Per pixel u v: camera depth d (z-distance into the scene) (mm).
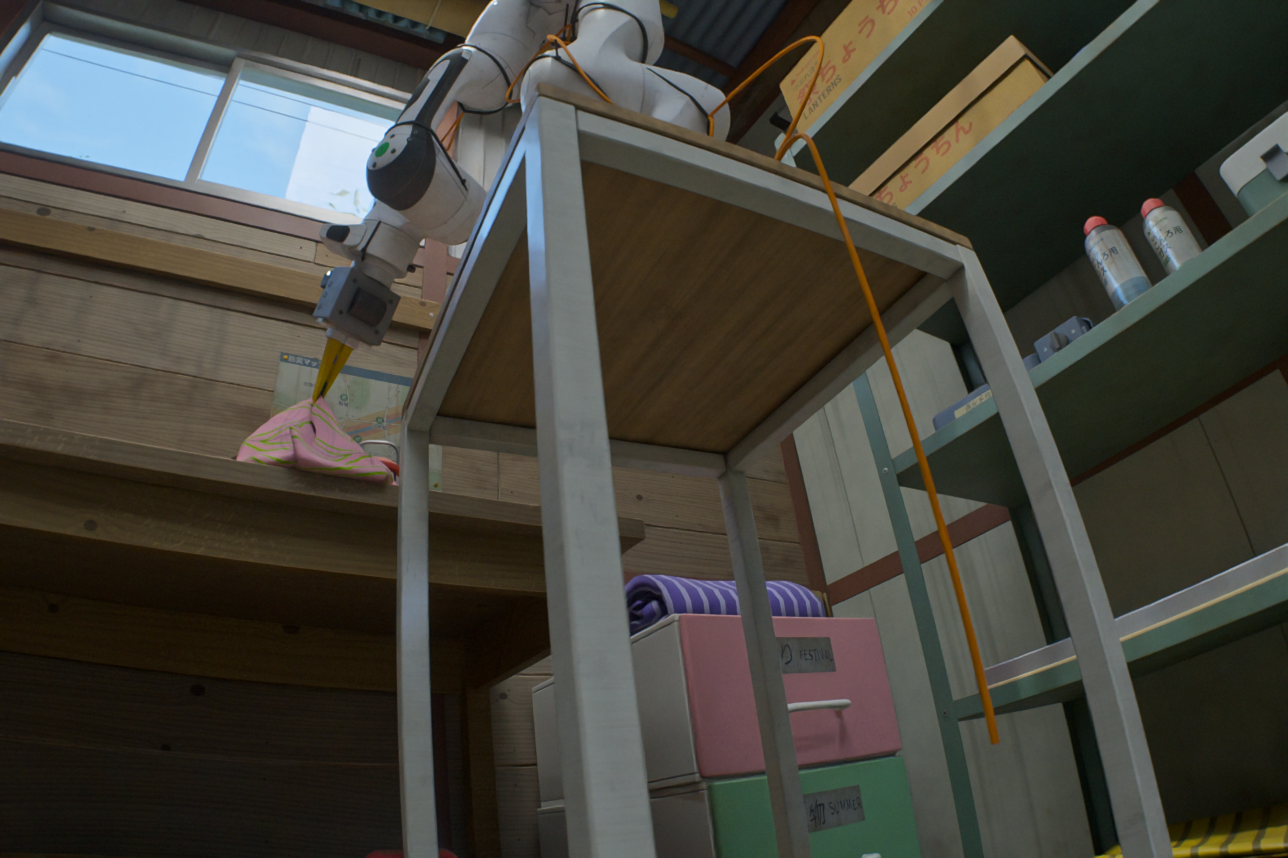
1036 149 1160
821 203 536
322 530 797
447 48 2234
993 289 1511
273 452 818
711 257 603
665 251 591
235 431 1333
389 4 1850
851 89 1488
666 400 791
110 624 1008
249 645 1123
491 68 944
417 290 1725
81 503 657
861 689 1108
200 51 1736
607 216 550
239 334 1427
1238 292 859
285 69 1855
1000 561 1535
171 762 1010
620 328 673
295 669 1148
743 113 2702
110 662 982
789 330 704
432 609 1165
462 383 719
